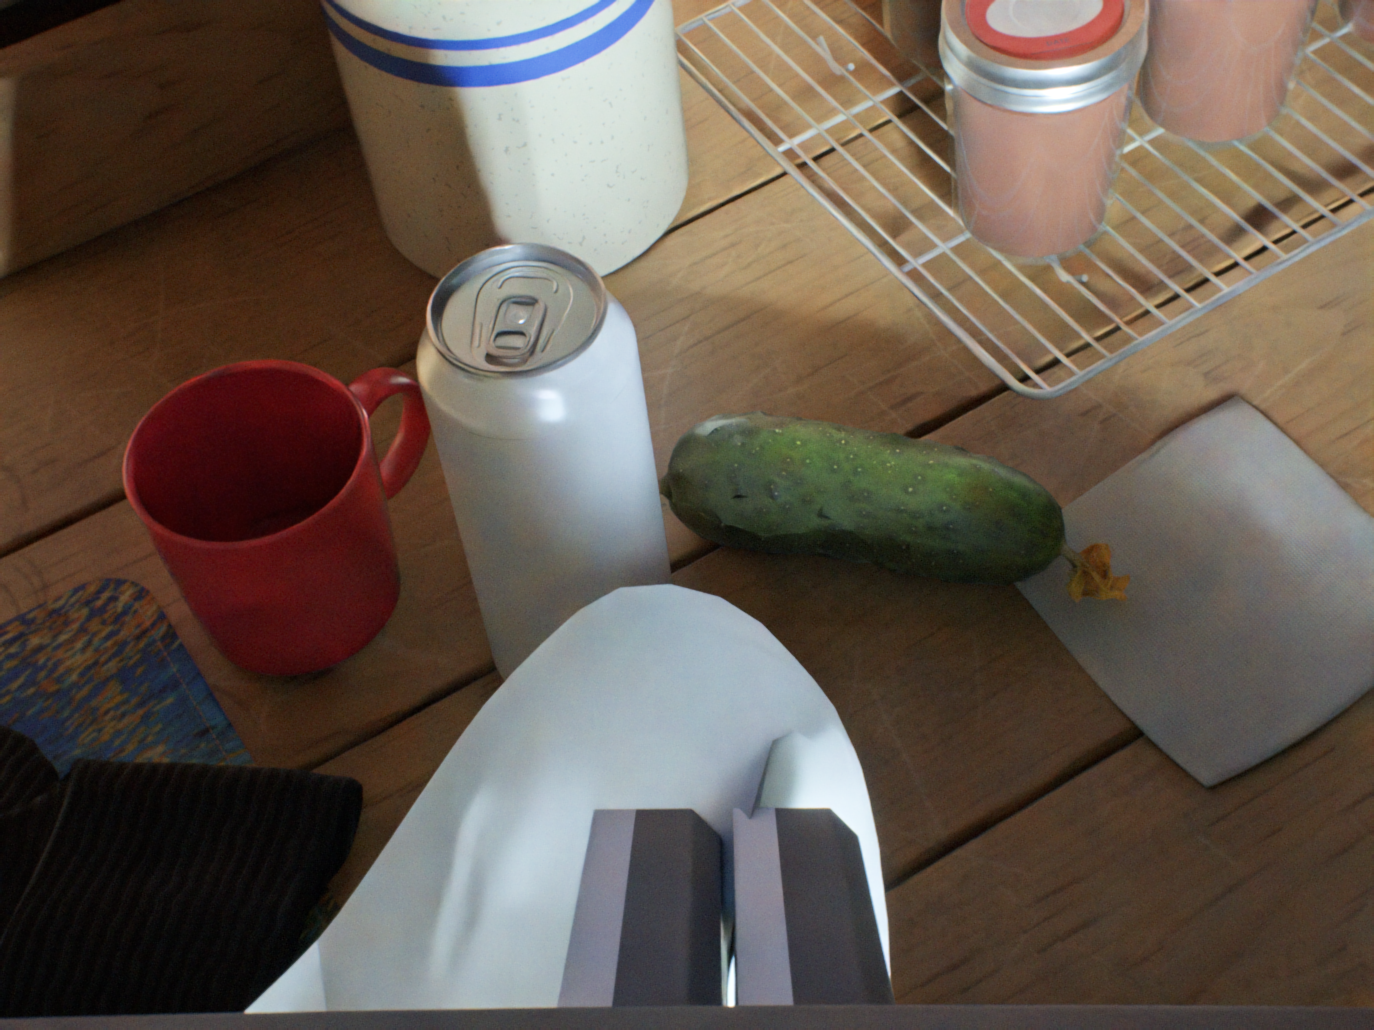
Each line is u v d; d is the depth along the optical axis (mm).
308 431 782
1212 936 690
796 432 767
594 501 667
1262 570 773
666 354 859
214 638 770
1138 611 766
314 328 881
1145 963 686
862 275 877
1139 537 786
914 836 719
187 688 773
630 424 660
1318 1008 93
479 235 857
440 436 657
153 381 869
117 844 719
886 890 713
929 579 782
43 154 878
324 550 728
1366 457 802
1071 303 859
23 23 884
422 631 785
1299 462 801
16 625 795
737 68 959
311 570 731
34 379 874
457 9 770
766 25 975
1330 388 823
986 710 747
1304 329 842
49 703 773
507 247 656
